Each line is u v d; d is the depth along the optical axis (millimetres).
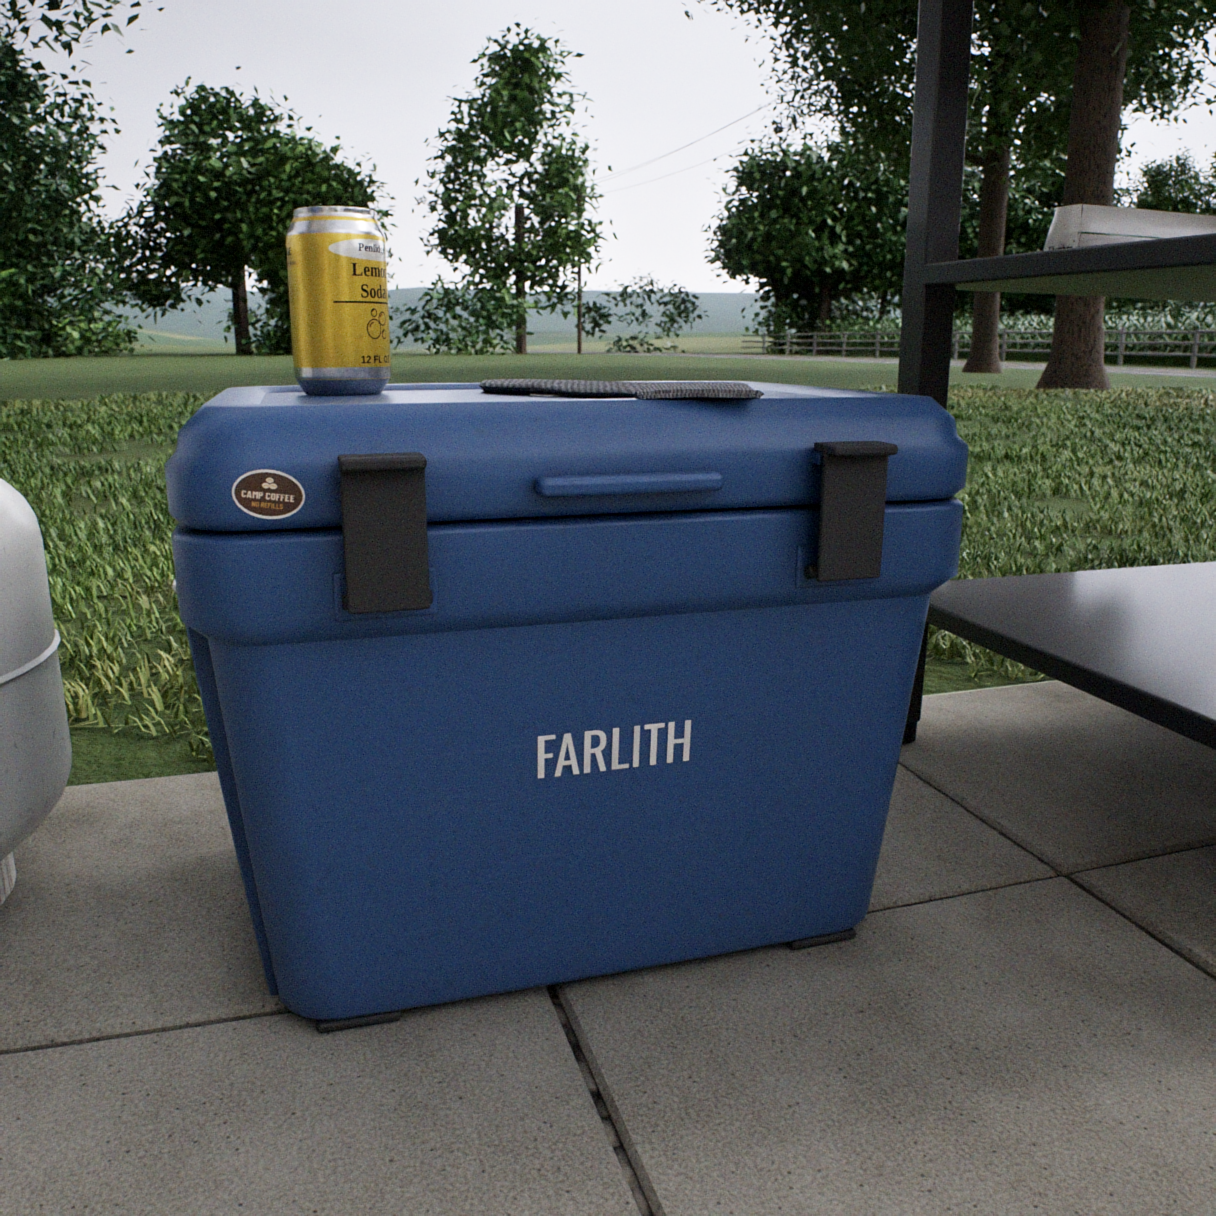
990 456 3696
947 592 999
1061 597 981
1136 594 994
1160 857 801
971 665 1261
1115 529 2239
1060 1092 545
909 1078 559
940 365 948
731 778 619
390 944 586
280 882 559
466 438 509
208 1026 599
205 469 474
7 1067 557
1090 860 801
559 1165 498
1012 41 10219
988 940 691
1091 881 766
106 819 863
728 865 639
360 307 667
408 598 497
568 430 524
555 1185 486
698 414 547
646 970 660
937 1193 479
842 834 659
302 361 676
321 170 48495
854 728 634
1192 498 2714
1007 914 724
